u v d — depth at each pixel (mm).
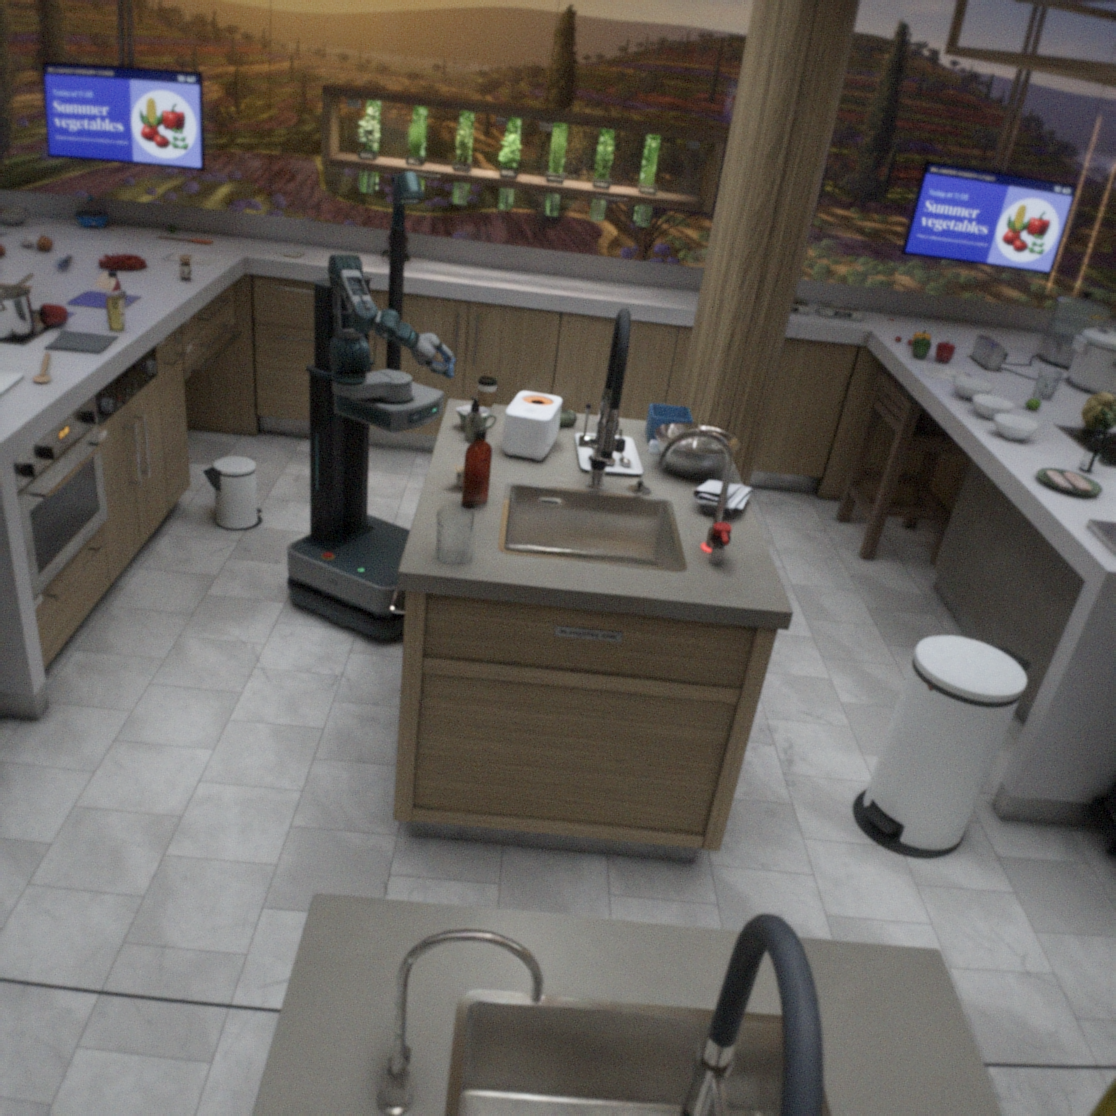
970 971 2682
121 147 4724
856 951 1528
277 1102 1216
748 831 3063
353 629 3788
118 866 2671
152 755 3062
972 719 2825
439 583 2395
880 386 4792
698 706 2604
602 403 2823
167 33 4718
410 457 5290
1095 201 5033
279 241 5185
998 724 2847
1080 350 4373
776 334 3351
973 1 4601
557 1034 1410
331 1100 1227
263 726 3237
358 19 4692
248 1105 2137
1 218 4861
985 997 2609
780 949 818
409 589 2404
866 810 3106
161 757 3059
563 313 4949
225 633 3672
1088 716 3039
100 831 2771
